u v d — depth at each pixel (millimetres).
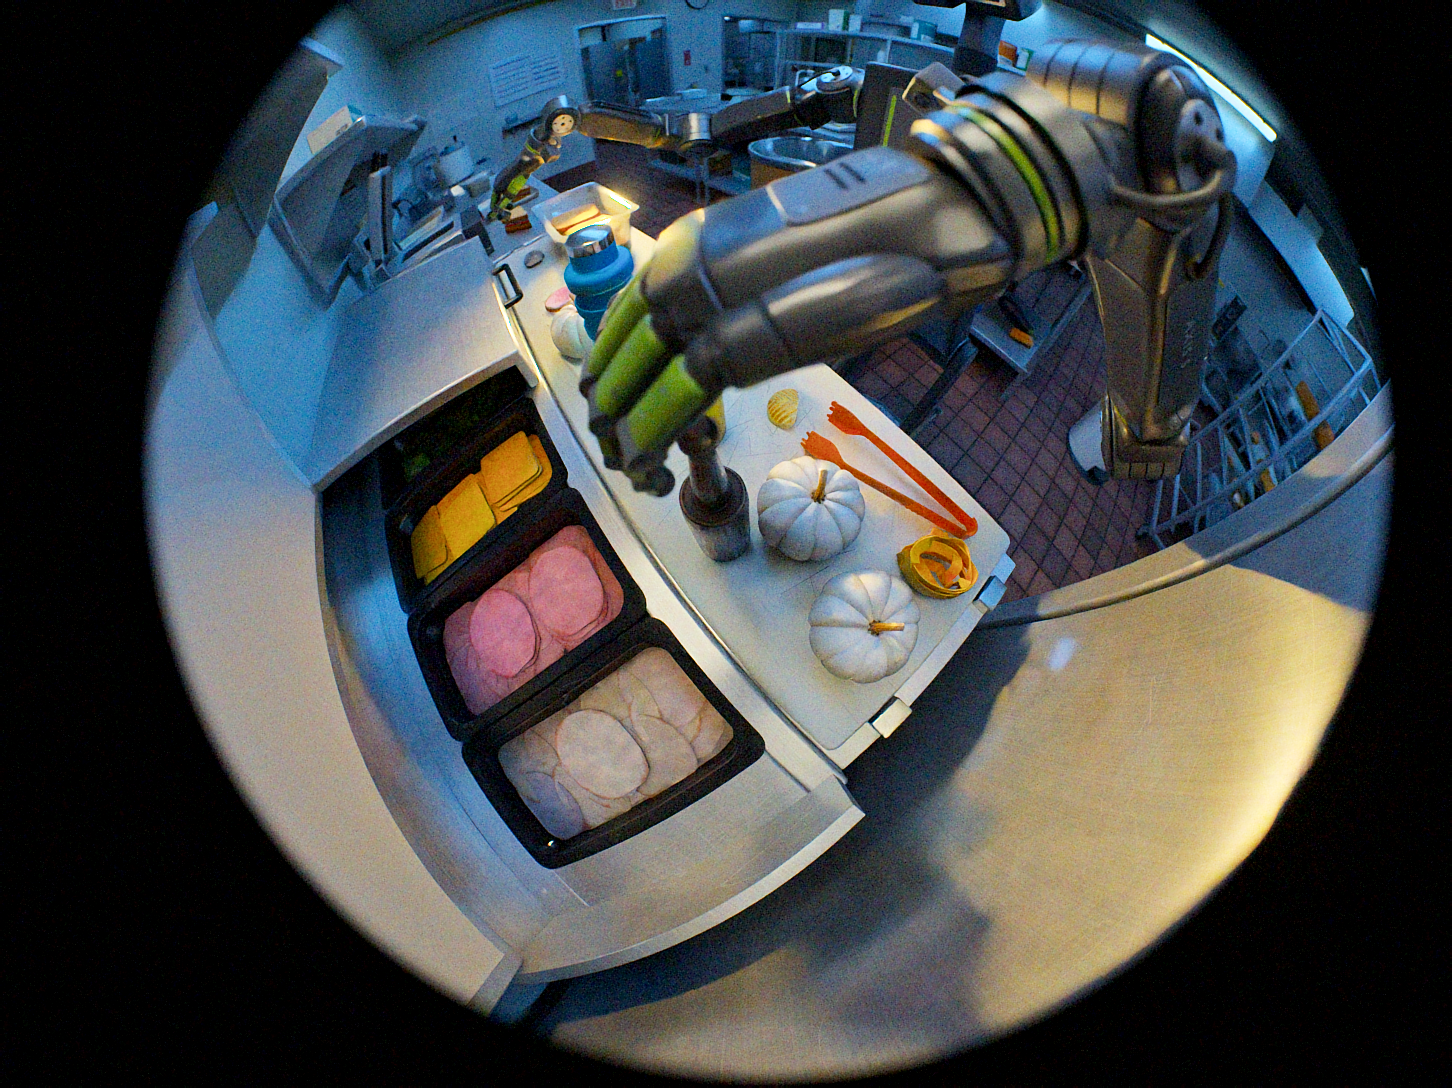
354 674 163
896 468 420
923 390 1682
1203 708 57
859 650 266
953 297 79
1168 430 130
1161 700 94
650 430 93
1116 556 1267
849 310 74
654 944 79
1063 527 1346
